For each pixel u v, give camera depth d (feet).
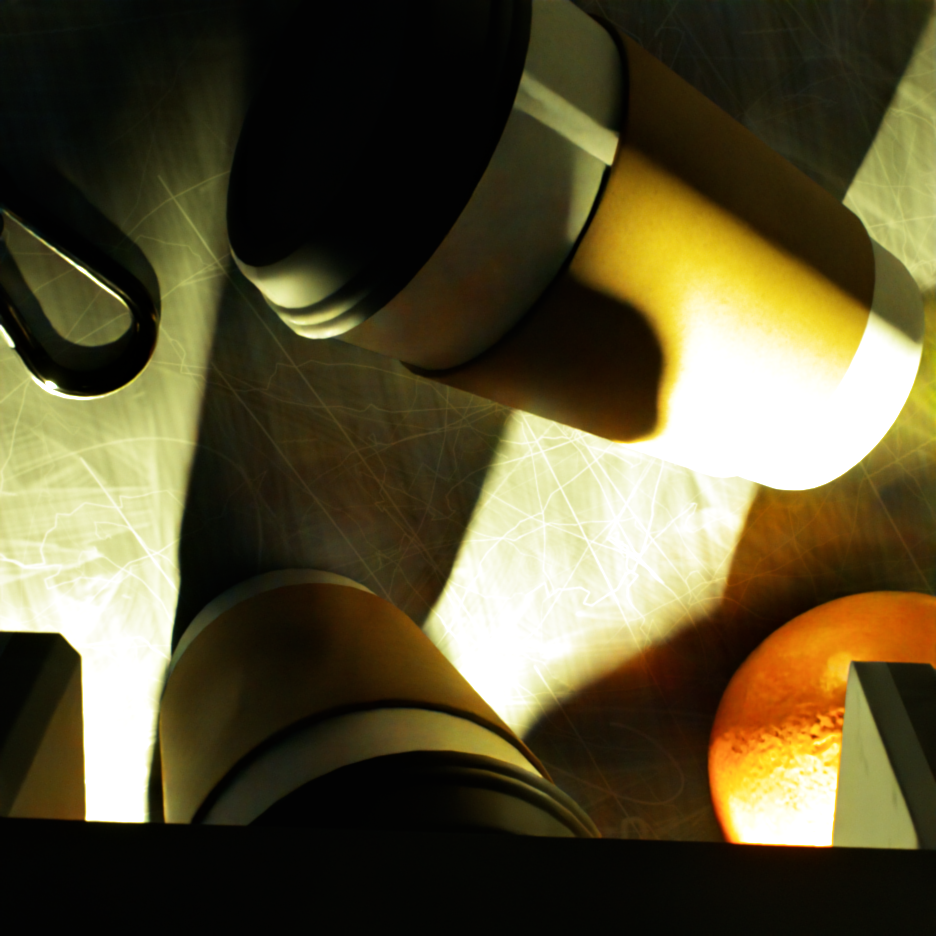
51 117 1.327
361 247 1.183
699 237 1.242
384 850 0.528
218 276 1.383
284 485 1.440
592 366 1.253
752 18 1.404
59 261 1.358
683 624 1.541
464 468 1.464
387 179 1.166
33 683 0.700
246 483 1.434
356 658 1.286
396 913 0.507
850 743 0.738
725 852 0.532
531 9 1.192
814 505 1.532
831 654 1.449
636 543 1.512
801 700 1.441
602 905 0.512
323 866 0.522
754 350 1.277
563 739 1.551
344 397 1.429
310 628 1.333
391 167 1.164
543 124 1.185
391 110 1.162
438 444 1.454
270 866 0.521
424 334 1.228
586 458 1.482
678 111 1.250
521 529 1.489
